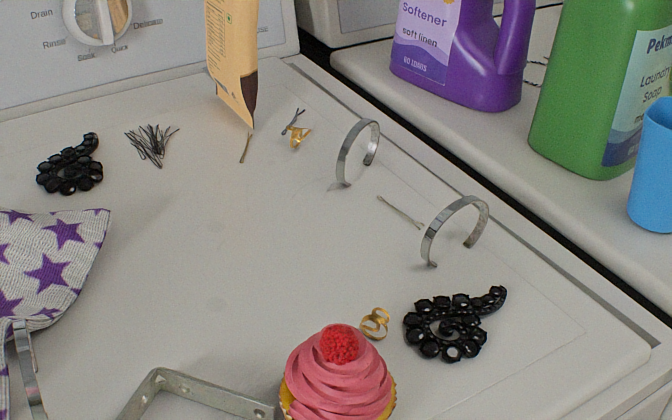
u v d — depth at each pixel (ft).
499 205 2.154
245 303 1.710
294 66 2.769
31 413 1.418
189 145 2.209
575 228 2.118
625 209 2.185
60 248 1.694
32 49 2.305
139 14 2.468
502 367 1.608
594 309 1.776
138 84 2.533
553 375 1.602
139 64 2.510
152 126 2.280
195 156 2.166
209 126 2.300
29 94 2.334
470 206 2.073
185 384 1.512
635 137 2.256
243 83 2.206
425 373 1.582
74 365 1.525
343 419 1.332
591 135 2.222
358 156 2.222
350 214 1.999
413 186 2.128
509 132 2.486
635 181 2.069
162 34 2.529
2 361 1.403
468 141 2.421
